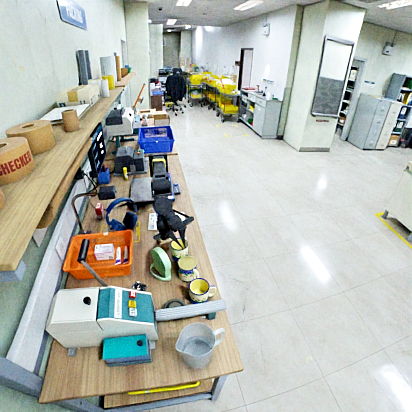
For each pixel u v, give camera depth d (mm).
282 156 4394
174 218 785
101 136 1352
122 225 1192
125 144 2297
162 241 1183
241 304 1821
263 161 4139
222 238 2465
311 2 3310
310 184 3534
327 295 1882
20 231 306
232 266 2155
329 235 2553
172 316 770
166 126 2436
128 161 1721
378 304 1768
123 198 1162
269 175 3700
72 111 668
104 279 971
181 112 6922
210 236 2483
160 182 817
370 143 5124
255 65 5656
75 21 1288
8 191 395
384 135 5079
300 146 4604
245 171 3770
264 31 4712
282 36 4210
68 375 620
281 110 4813
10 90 671
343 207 3046
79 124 772
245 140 5015
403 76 4513
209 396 1113
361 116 5039
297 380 1303
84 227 1244
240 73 6823
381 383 1245
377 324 1609
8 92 660
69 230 1088
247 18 5523
